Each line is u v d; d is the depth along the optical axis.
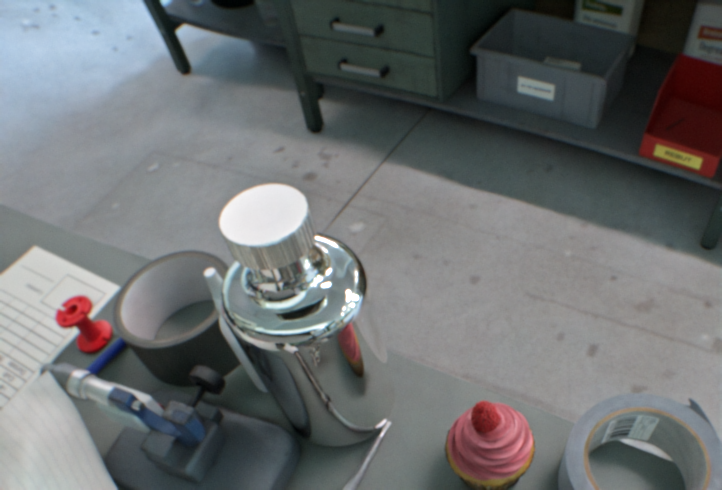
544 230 1.721
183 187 1.865
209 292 0.519
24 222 0.595
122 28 2.364
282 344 0.329
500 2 1.671
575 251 1.681
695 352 1.513
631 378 1.482
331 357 0.349
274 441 0.437
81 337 0.511
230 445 0.437
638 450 0.451
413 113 1.998
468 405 0.473
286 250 0.296
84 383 0.380
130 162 1.952
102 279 0.546
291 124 1.996
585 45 1.667
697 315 1.567
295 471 0.450
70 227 1.811
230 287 0.339
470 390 0.479
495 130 1.941
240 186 1.851
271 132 1.980
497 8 1.671
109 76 2.214
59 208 1.858
